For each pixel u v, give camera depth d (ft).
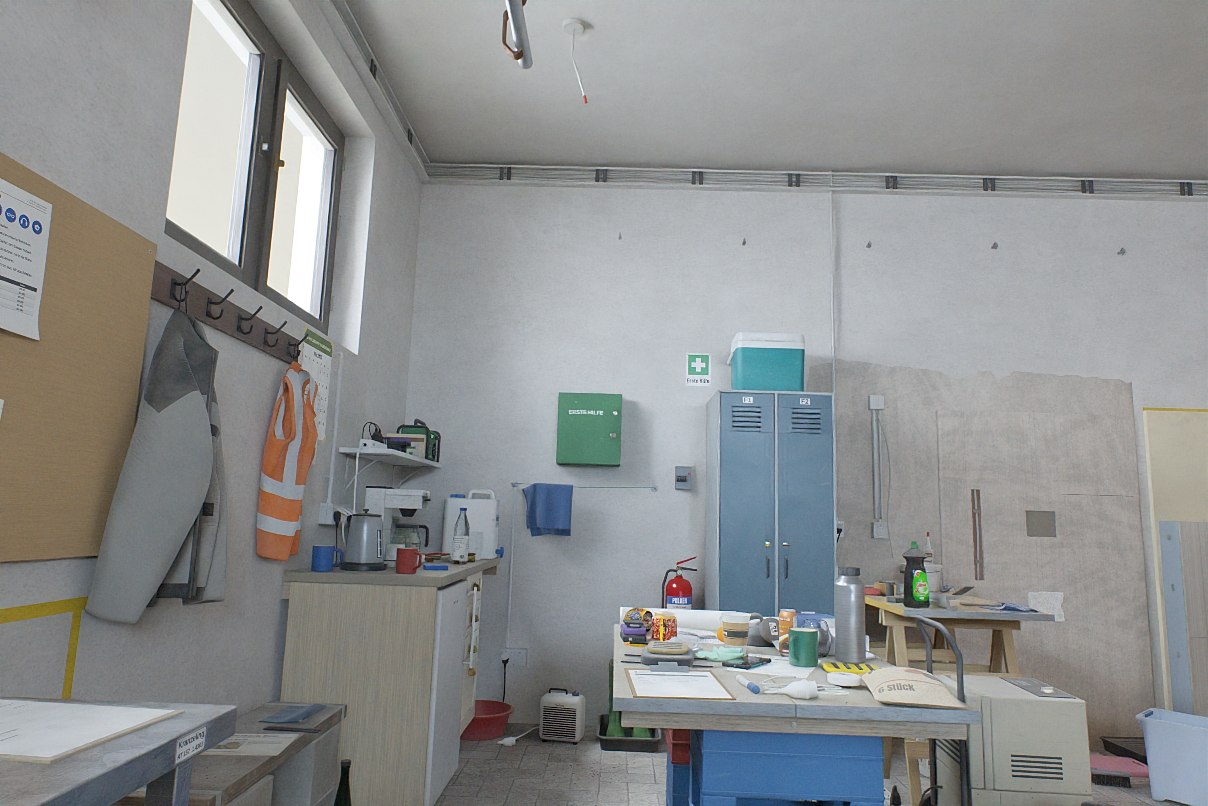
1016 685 9.124
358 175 12.566
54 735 3.004
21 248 5.202
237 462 8.376
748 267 15.244
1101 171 15.103
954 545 14.299
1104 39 11.065
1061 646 13.993
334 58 10.801
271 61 9.845
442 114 13.742
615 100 13.098
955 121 13.423
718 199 15.471
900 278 15.158
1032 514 14.394
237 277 9.136
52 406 5.537
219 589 6.949
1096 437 14.560
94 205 6.002
